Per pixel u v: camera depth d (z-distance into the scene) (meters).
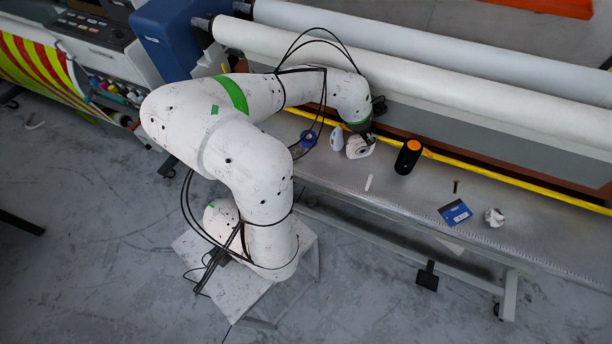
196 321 1.629
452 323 1.584
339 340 1.557
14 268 1.823
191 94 0.438
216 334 1.591
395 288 1.690
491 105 0.718
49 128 2.461
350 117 0.787
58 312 1.676
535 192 1.016
